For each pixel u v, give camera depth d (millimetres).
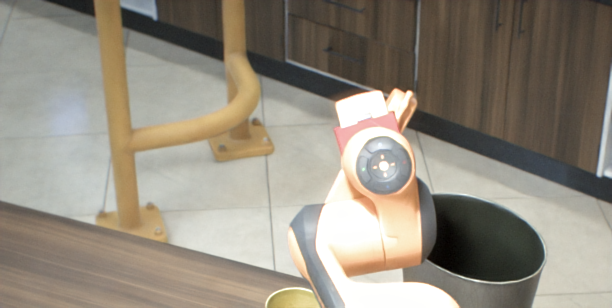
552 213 4489
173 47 5516
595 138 4403
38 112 5006
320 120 4993
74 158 4712
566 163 4582
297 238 1537
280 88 5211
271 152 4757
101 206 4443
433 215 1555
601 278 4174
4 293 2274
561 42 4289
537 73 4415
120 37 3850
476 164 4750
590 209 4520
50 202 4457
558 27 4266
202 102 5095
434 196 2028
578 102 4371
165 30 5522
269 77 5279
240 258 4204
